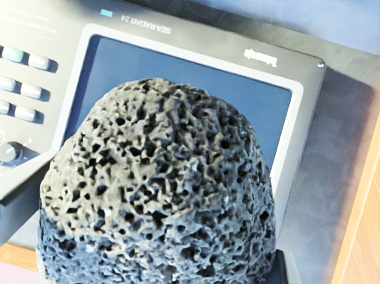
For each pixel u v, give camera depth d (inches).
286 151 16.37
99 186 3.55
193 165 3.57
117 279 3.76
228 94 16.44
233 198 3.67
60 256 3.77
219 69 16.37
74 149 3.72
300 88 16.32
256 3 16.63
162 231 3.46
